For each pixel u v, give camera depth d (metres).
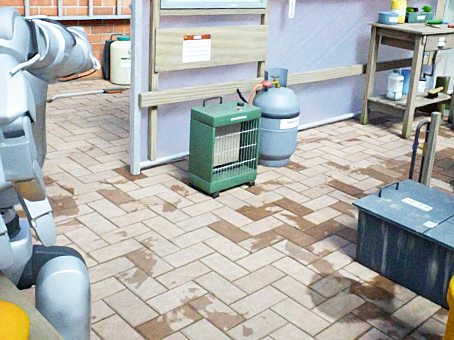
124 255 2.379
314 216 2.890
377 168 3.643
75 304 1.024
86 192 2.936
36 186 0.555
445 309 2.201
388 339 1.993
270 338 1.943
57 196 2.857
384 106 4.426
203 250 2.472
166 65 3.152
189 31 3.210
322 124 4.500
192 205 2.894
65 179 3.065
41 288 1.005
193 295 2.146
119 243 2.467
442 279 2.184
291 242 2.610
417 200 2.498
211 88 3.402
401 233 2.280
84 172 3.178
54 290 1.009
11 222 0.988
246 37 3.544
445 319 2.137
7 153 0.528
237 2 3.463
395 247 2.315
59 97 4.603
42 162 0.963
